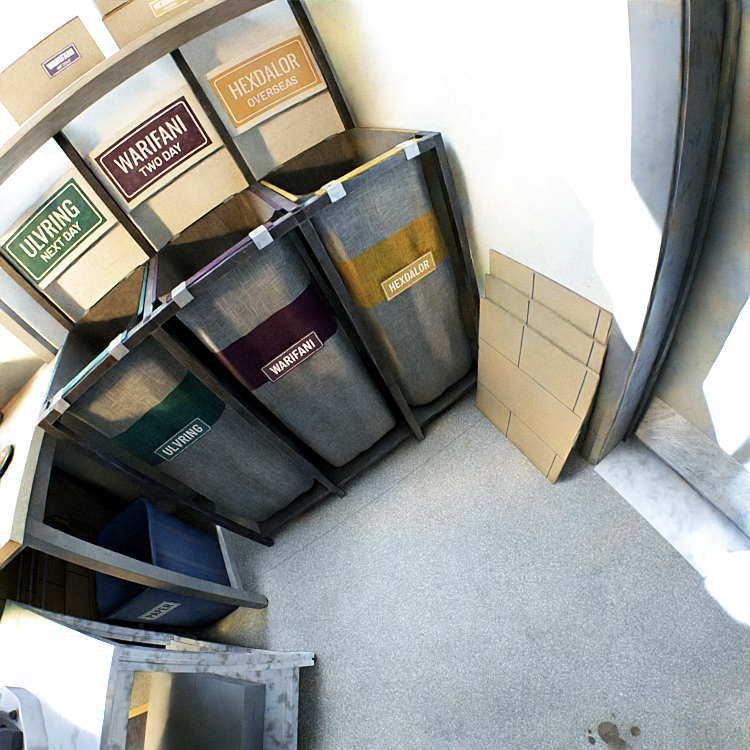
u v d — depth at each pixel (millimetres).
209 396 824
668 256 435
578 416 795
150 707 734
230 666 628
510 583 899
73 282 826
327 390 976
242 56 697
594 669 672
